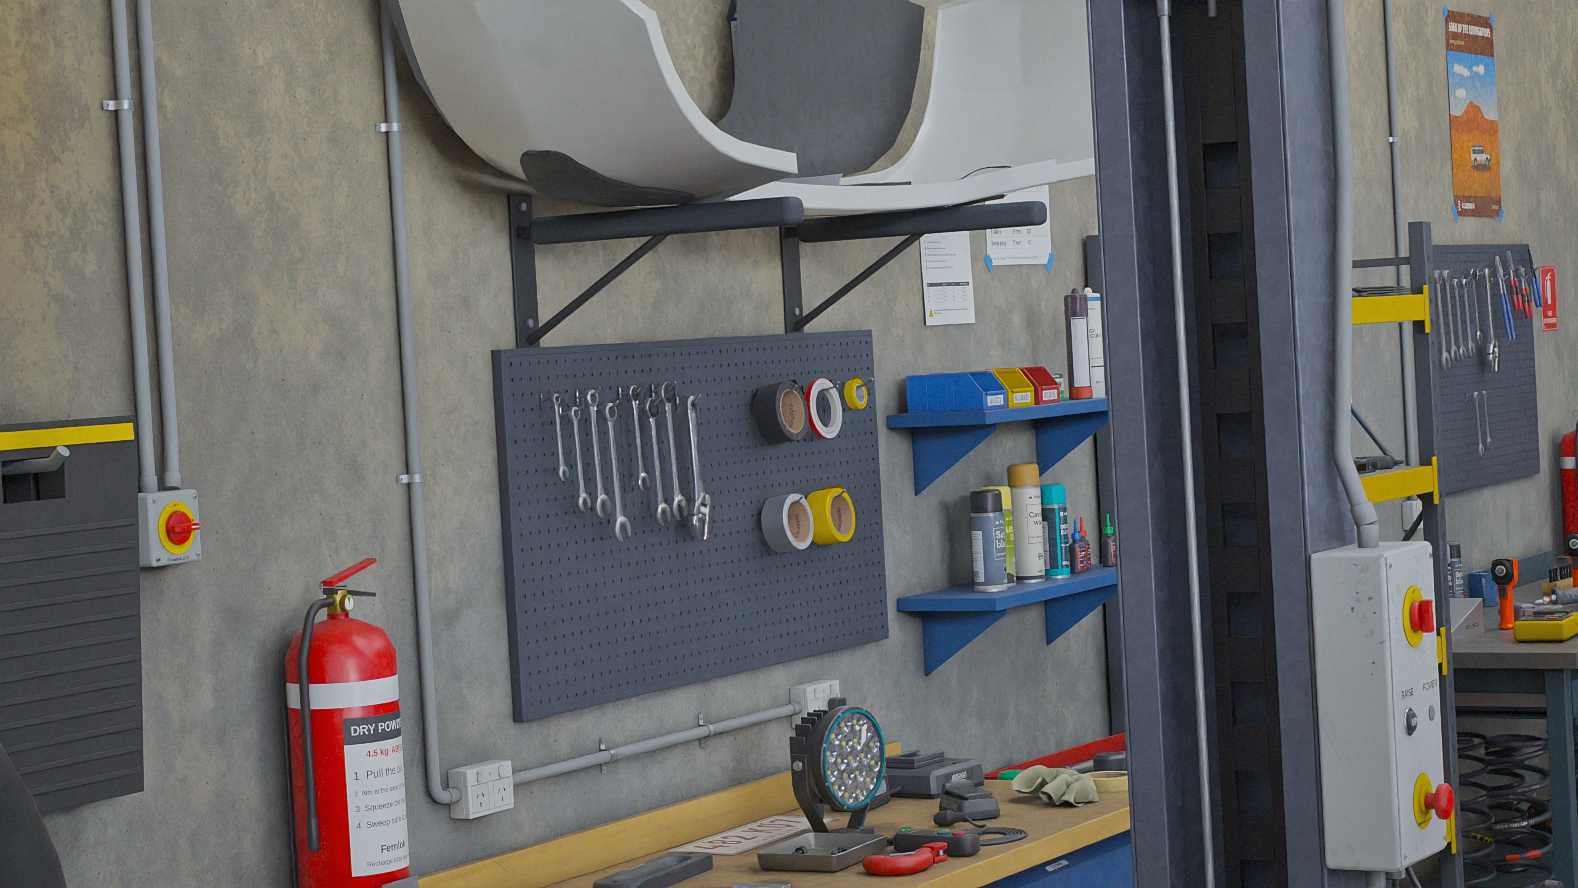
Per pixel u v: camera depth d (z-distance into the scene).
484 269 4.970
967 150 5.959
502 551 4.986
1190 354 3.520
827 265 5.891
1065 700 6.693
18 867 3.548
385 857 4.438
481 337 4.957
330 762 4.414
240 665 4.445
